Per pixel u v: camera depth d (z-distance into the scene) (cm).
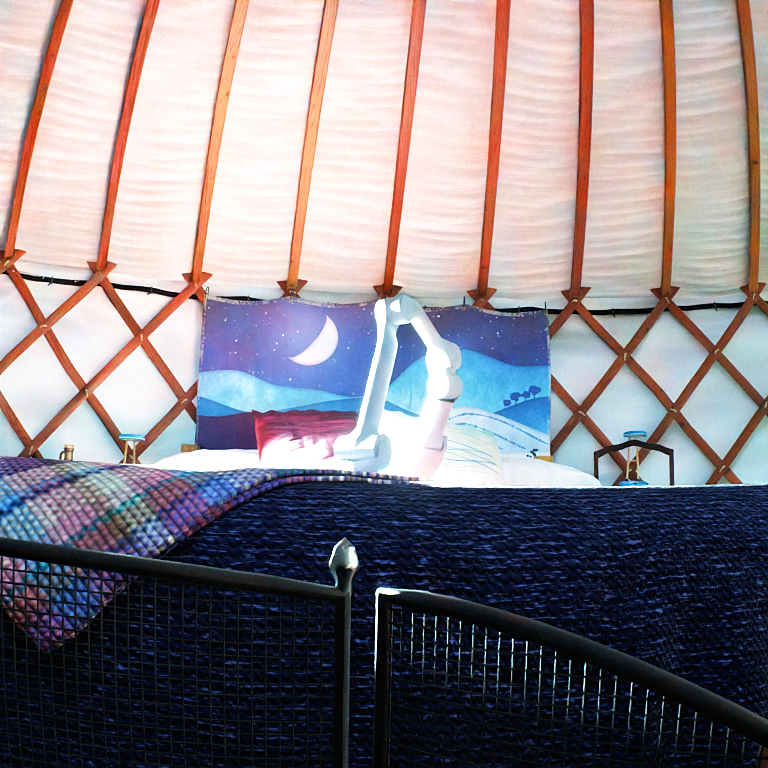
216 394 266.5
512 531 68.0
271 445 202.4
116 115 211.4
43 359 253.9
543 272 283.8
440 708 60.1
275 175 243.9
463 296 299.6
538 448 275.2
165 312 273.3
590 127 219.8
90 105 205.0
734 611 64.3
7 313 248.4
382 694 25.1
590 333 291.5
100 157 224.1
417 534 66.9
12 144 207.1
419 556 65.3
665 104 206.6
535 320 285.3
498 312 284.8
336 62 208.0
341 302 297.1
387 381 147.2
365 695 60.9
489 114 225.0
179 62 199.6
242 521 66.2
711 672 63.1
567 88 211.5
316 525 66.7
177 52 196.2
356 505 69.6
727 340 267.4
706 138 216.2
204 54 199.1
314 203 258.1
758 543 68.7
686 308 278.8
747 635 63.1
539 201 252.8
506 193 252.3
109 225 246.7
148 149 225.7
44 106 200.0
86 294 261.3
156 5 177.1
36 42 177.7
